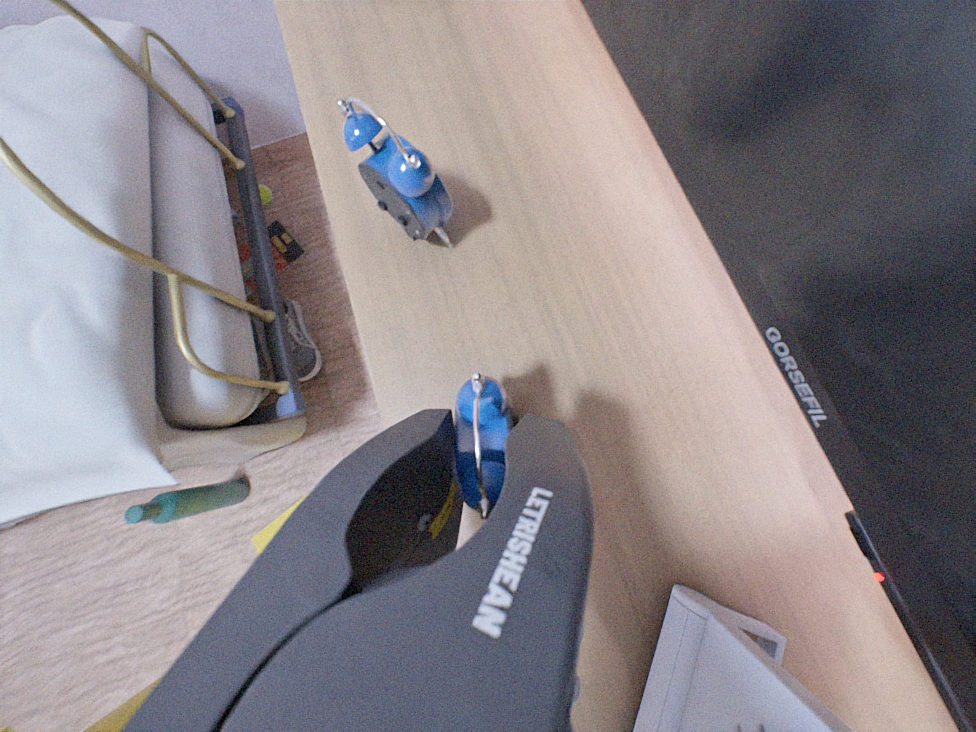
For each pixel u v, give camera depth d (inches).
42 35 21.22
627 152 9.57
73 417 16.84
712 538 7.39
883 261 3.77
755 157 4.81
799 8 3.74
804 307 4.86
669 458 7.78
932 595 4.49
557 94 10.11
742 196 5.23
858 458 4.85
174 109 27.48
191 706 1.97
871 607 6.98
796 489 7.52
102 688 33.07
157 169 25.02
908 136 3.24
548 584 2.52
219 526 35.81
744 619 6.58
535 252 9.04
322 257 42.09
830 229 4.18
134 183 21.76
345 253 9.29
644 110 6.76
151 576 35.05
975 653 4.20
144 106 24.16
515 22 10.78
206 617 34.00
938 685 4.83
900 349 3.89
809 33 3.72
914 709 6.59
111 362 17.92
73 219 16.37
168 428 21.14
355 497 3.36
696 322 8.43
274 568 2.72
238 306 26.07
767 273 5.26
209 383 22.10
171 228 24.06
